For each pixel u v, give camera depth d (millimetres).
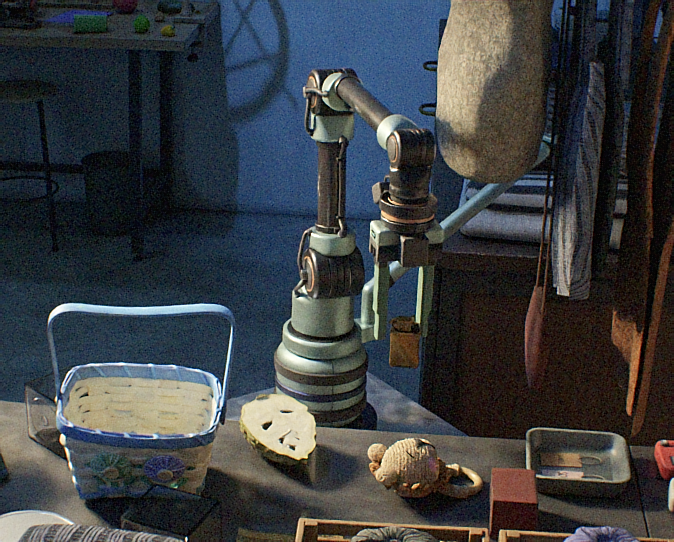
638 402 1876
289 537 1448
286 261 4947
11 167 5376
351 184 5358
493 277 2235
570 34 3783
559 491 1556
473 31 1734
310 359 1945
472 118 1720
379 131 1603
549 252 1846
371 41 5137
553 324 2260
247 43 5181
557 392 2306
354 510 1521
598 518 1515
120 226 5128
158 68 5248
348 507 1526
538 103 1745
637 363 1840
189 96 5280
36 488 1535
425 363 2309
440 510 1526
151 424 1594
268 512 1510
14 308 4462
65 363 4089
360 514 1513
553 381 2299
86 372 1562
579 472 1600
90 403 1576
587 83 1716
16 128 5391
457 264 2226
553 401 2313
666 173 1799
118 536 1224
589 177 1717
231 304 4561
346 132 1839
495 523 1463
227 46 5192
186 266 4868
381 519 1505
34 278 4713
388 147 1568
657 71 1714
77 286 4659
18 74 5305
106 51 5240
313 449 1584
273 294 4654
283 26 5144
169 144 5278
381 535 1218
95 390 1574
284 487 1563
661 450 1623
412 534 1222
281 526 1484
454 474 1593
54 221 4936
